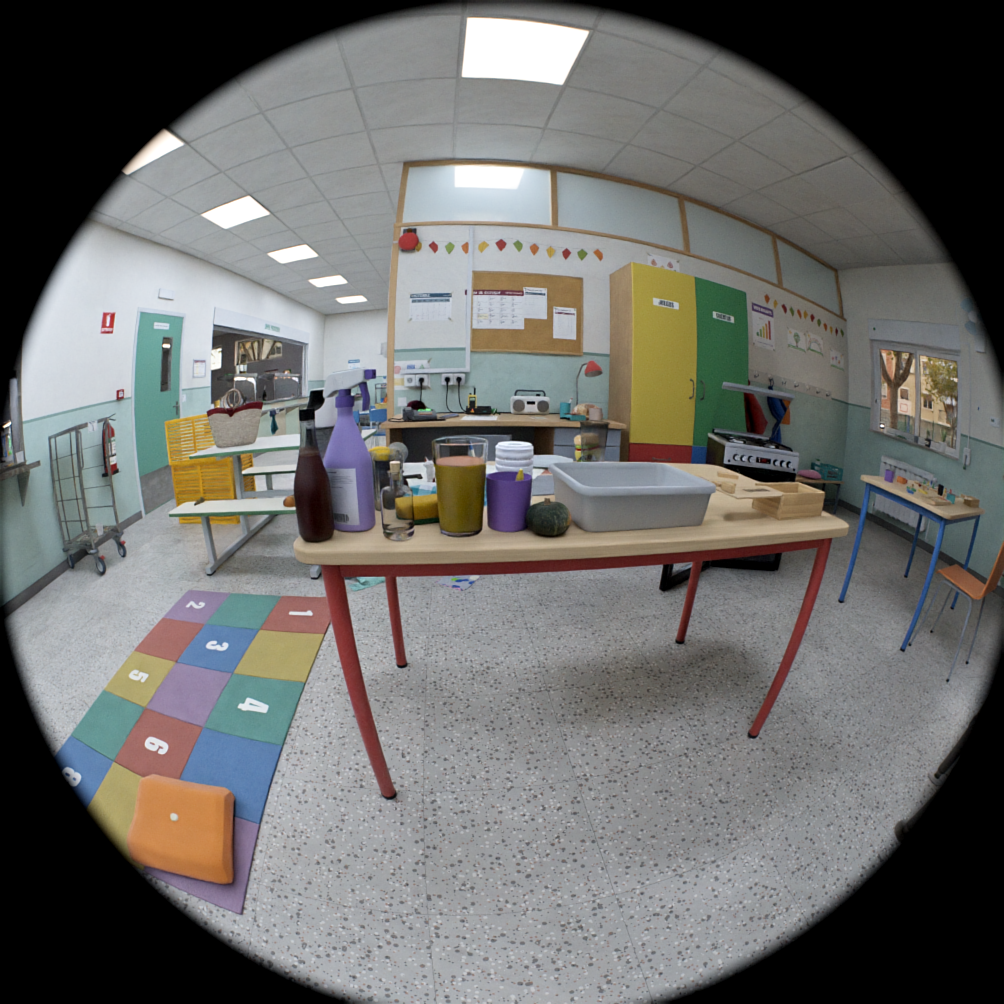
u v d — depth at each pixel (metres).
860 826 0.458
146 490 2.905
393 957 0.361
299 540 0.630
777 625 1.580
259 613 1.624
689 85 0.957
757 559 2.141
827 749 0.812
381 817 0.774
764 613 1.694
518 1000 0.274
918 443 2.330
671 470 0.860
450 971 0.345
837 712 0.955
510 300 2.713
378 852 0.663
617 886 0.575
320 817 0.729
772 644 1.446
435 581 2.071
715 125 1.294
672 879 0.562
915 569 1.908
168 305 2.742
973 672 0.714
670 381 2.569
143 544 2.237
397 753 1.005
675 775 0.901
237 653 1.318
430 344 2.759
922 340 1.894
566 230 2.580
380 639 1.559
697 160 1.860
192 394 3.698
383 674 1.352
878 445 2.917
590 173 2.450
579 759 1.004
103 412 2.048
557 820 0.798
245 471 2.791
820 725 0.928
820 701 1.041
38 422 1.160
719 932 0.357
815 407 3.278
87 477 1.903
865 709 0.905
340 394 0.625
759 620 1.641
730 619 1.677
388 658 1.445
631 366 2.533
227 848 0.484
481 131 1.866
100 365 1.857
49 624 0.970
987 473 1.329
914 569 1.911
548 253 2.640
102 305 1.621
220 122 0.912
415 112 1.520
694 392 2.611
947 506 1.011
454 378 2.809
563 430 2.378
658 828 0.732
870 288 2.418
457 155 2.236
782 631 1.527
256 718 1.016
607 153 2.086
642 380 2.547
